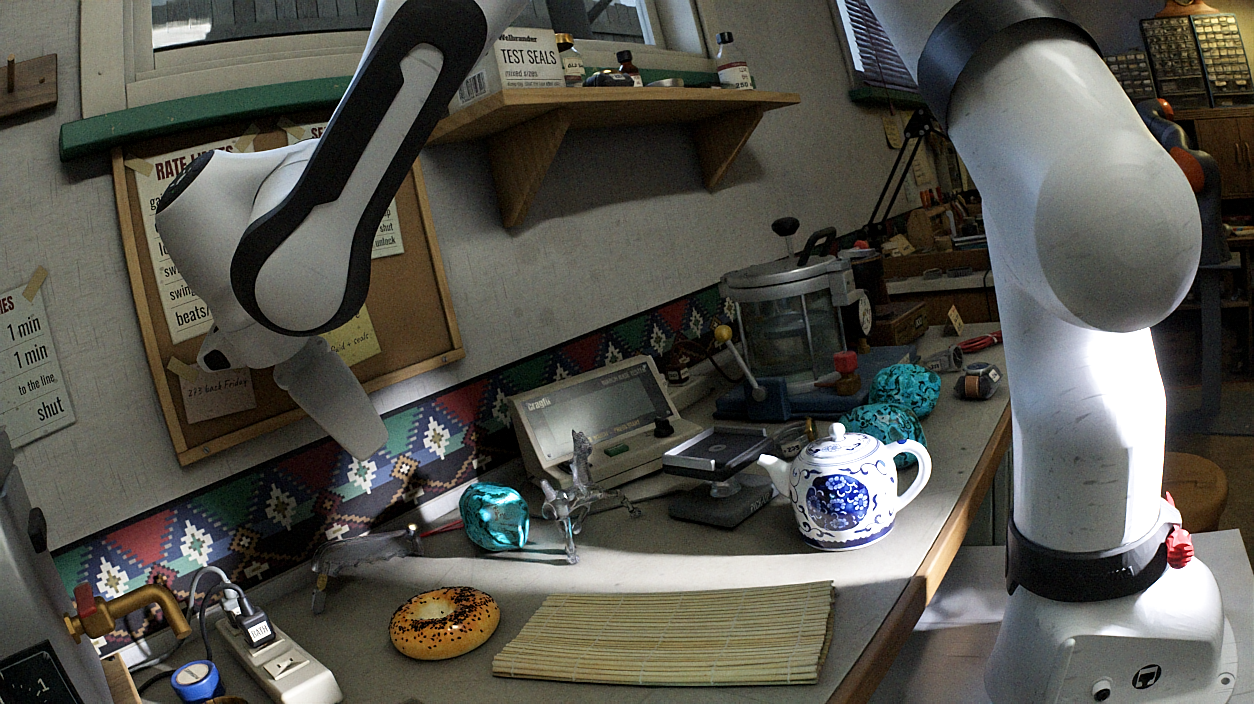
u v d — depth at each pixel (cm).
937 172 256.0
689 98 99.4
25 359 48.5
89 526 53.0
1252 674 28.3
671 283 123.6
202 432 63.4
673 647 48.0
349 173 39.6
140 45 61.0
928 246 207.5
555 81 81.9
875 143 204.0
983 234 151.9
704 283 130.9
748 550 61.5
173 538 60.4
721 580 57.5
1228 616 35.4
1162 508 34.2
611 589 60.1
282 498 70.9
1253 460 167.8
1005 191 29.3
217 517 64.7
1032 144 27.0
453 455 89.0
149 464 59.2
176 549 60.6
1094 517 32.9
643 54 119.1
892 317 111.6
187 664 49.9
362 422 56.1
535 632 53.3
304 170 39.7
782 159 156.6
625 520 74.3
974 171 32.0
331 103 73.5
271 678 46.5
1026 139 27.4
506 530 69.3
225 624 56.6
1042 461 35.2
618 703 43.7
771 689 41.5
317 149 39.0
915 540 55.0
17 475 32.4
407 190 83.9
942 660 47.5
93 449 54.4
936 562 51.2
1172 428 215.1
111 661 38.8
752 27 151.5
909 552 53.4
